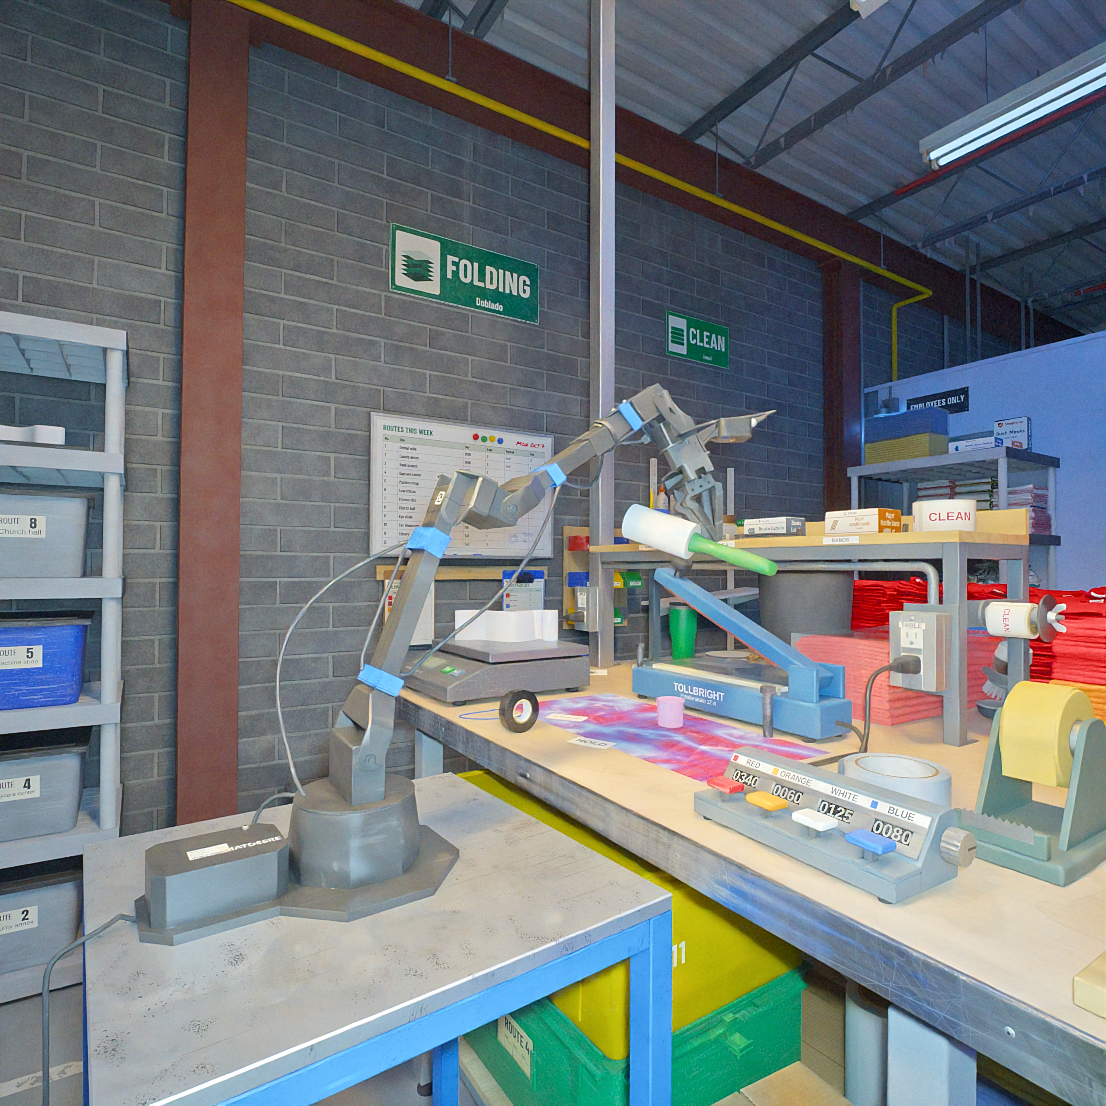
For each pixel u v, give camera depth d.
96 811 1.994
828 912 0.512
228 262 2.327
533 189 3.190
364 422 2.734
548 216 3.236
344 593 2.682
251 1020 0.455
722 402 3.874
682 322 3.705
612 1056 0.931
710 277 3.835
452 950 0.542
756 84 3.161
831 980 1.483
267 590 2.525
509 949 0.544
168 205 2.358
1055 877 0.551
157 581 2.331
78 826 1.877
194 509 2.262
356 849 0.629
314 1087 0.437
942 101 3.290
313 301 2.631
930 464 3.601
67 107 2.199
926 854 0.535
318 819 0.634
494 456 3.040
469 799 0.898
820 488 4.364
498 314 3.075
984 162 3.817
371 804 0.652
